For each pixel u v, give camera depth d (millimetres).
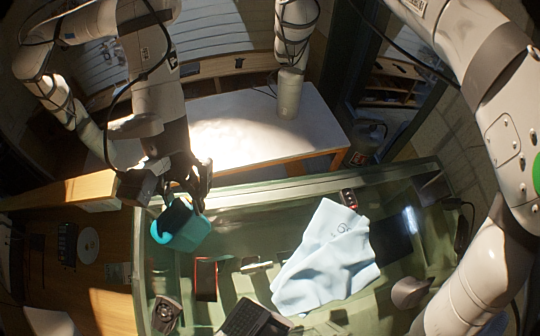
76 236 395
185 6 1046
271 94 838
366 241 378
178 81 214
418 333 99
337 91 1564
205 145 694
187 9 1076
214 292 511
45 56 128
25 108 828
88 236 409
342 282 320
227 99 823
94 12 107
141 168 200
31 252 323
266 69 1441
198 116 772
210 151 680
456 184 443
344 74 1391
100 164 658
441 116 472
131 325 305
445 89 412
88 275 351
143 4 119
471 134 351
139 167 207
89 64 1121
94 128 526
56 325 167
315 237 389
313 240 382
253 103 806
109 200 376
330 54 1224
